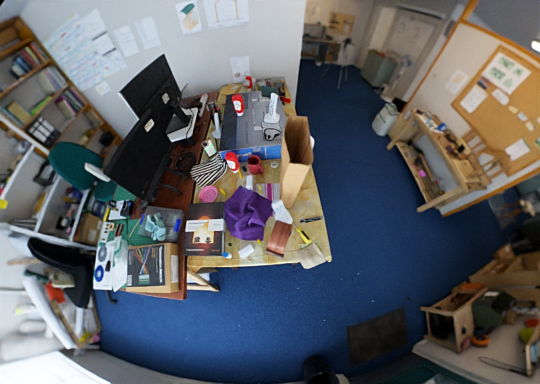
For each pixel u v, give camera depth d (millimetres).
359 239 1479
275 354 1028
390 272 1308
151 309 1152
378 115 2041
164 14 721
